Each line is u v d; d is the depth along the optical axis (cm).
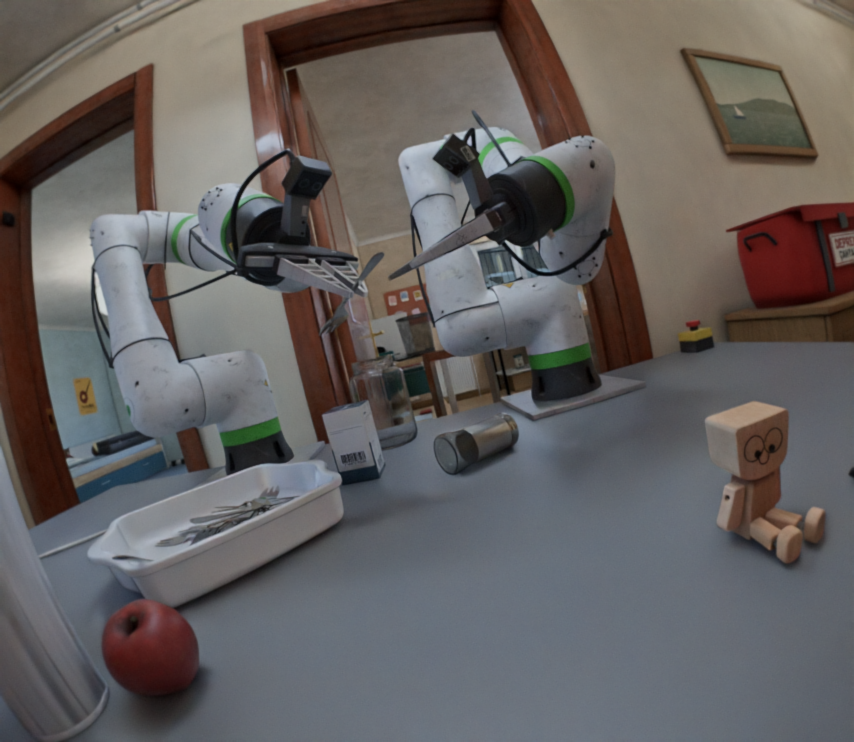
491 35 174.8
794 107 100.0
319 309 105.5
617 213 100.3
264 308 100.0
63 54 87.6
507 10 100.7
